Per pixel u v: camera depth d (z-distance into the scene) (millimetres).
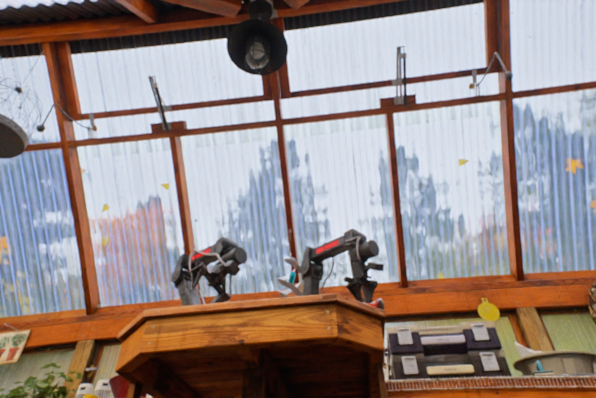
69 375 2333
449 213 2432
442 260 2460
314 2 2264
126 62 2475
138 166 2542
